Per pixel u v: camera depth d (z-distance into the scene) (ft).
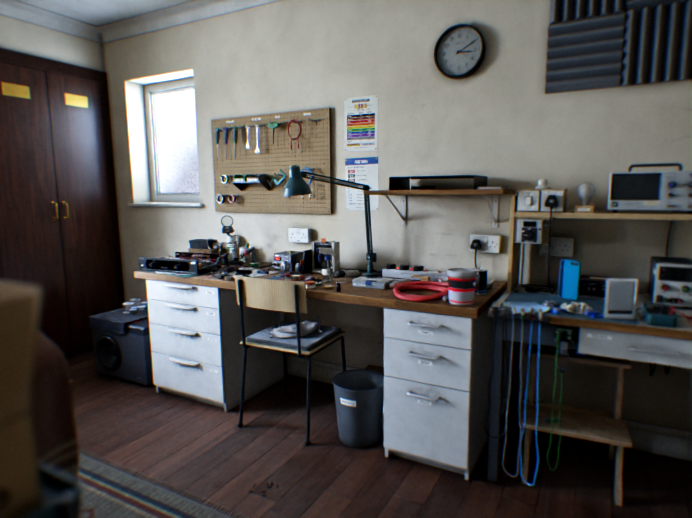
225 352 8.390
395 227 8.639
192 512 5.826
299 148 9.307
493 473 6.346
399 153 8.415
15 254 10.206
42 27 10.475
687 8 6.157
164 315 8.875
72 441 3.610
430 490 6.243
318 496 6.140
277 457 7.048
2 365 1.846
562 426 6.251
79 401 8.993
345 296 6.910
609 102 6.801
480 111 7.663
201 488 6.323
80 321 11.586
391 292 7.035
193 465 6.857
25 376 1.945
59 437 3.550
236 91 9.949
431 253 8.377
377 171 8.656
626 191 6.158
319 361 9.817
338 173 9.052
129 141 11.727
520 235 6.645
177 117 11.692
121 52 11.439
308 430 7.374
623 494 6.134
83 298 11.617
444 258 8.276
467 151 7.846
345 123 8.836
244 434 7.722
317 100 9.059
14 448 1.971
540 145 7.307
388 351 6.715
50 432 3.479
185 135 11.644
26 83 10.186
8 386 1.896
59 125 10.852
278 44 9.307
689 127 6.402
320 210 9.266
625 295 5.432
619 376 6.407
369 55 8.439
